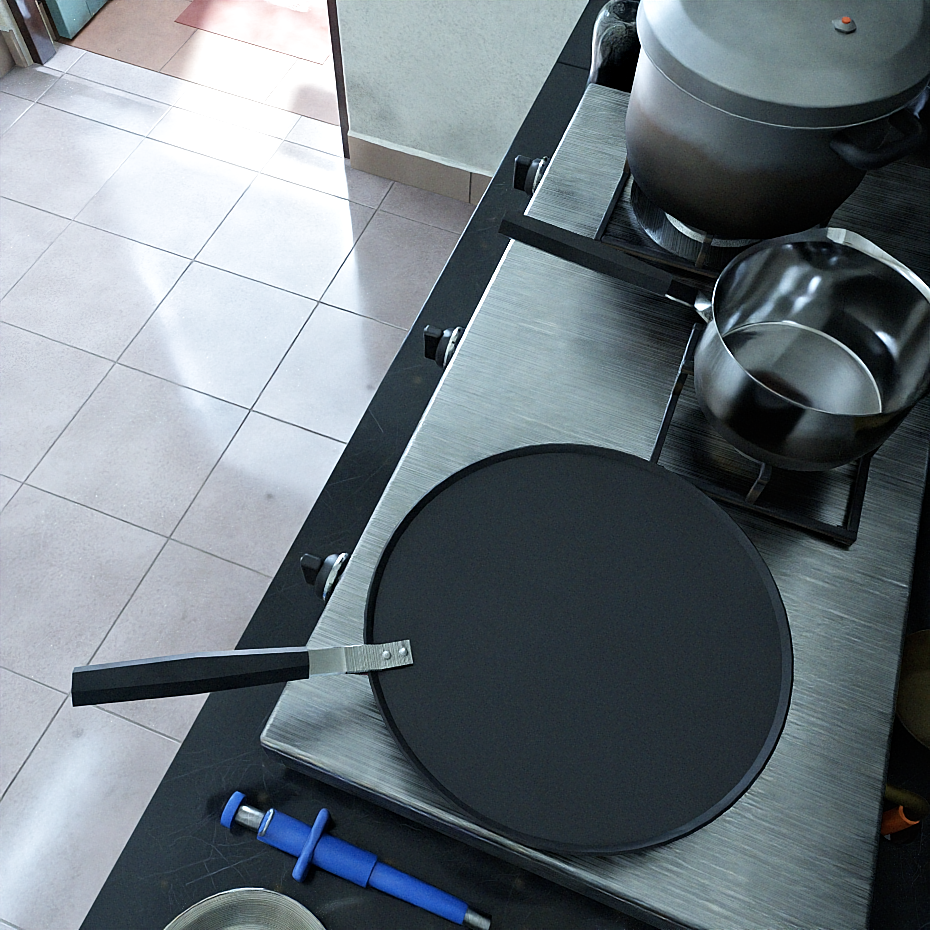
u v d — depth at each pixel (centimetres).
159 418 176.3
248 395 179.8
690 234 85.0
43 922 130.7
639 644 58.1
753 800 58.7
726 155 70.5
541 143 104.6
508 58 176.0
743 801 58.6
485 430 73.2
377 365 184.6
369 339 188.1
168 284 194.5
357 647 56.8
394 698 55.8
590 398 75.1
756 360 71.0
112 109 223.5
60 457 171.1
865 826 58.1
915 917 63.3
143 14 243.8
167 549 161.6
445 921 62.2
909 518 69.9
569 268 82.8
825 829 57.9
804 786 59.2
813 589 66.6
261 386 181.0
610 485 64.3
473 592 59.7
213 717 69.0
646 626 58.8
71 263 196.8
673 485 64.4
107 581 158.2
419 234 204.4
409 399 85.1
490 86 182.7
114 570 159.3
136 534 163.1
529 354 77.4
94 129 219.5
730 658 57.8
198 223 204.2
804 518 68.4
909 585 67.0
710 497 63.6
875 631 65.0
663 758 54.4
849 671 63.4
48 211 204.8
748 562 61.4
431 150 202.1
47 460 170.7
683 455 72.4
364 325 190.0
